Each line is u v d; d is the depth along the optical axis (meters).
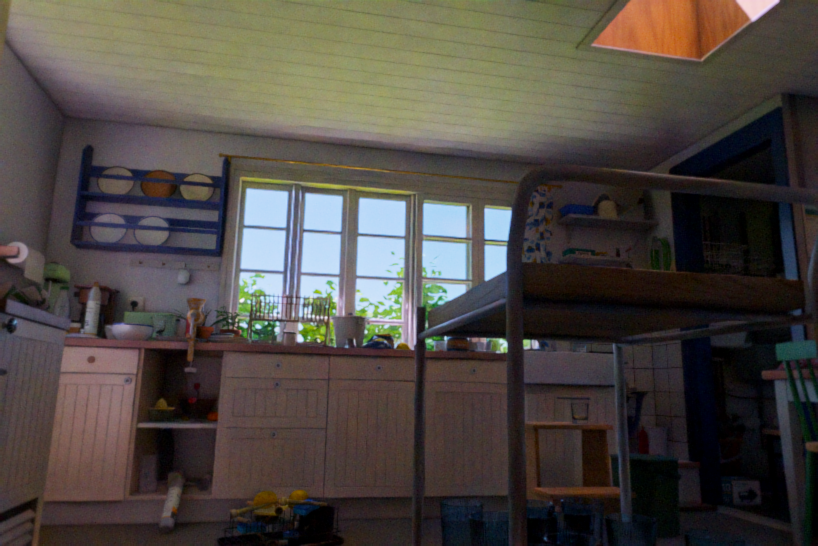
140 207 3.626
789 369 2.519
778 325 0.946
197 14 2.610
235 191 3.715
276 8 2.558
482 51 2.847
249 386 2.940
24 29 2.748
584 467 2.714
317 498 2.955
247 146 3.830
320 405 2.990
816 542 2.690
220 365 3.486
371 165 3.975
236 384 2.929
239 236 3.757
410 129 3.705
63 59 2.994
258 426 2.913
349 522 2.903
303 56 2.921
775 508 3.430
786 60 2.869
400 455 3.022
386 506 3.013
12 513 1.896
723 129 3.573
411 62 2.954
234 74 3.101
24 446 1.763
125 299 3.510
